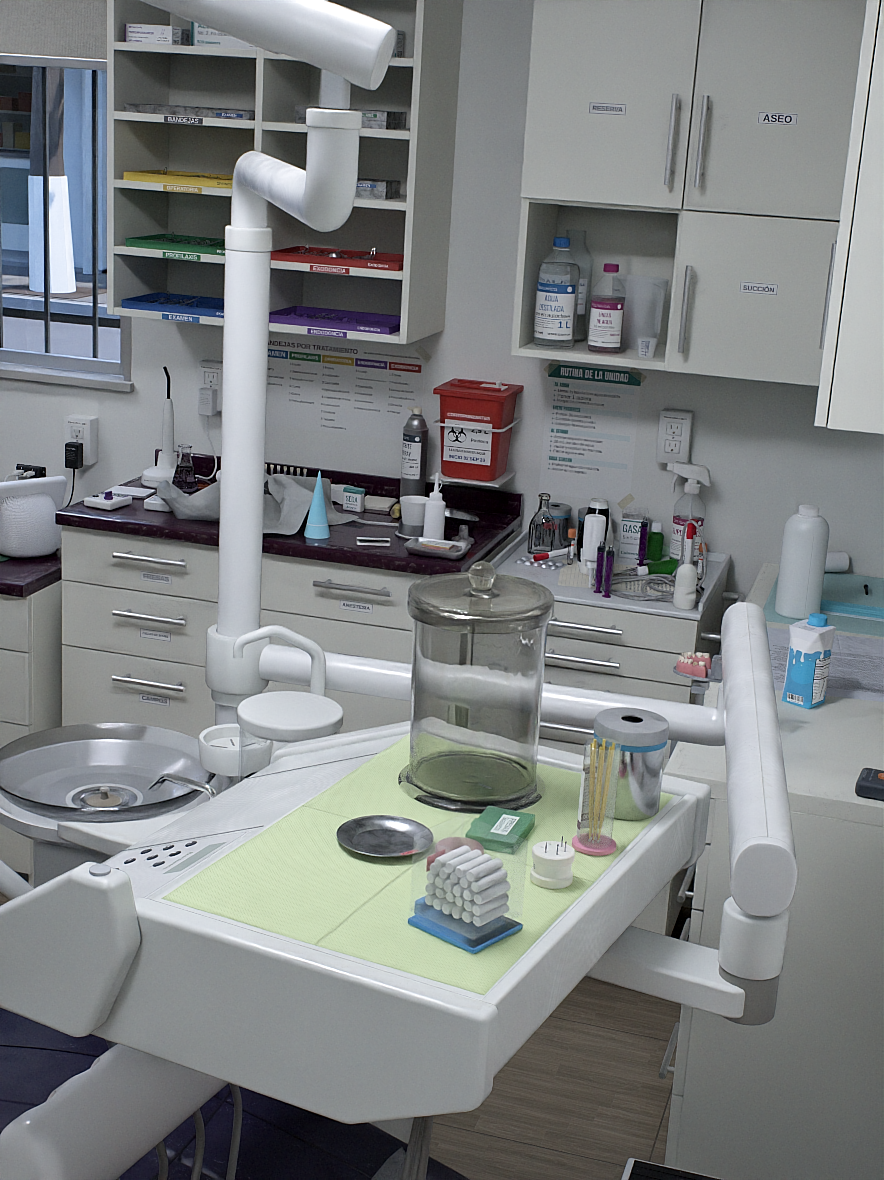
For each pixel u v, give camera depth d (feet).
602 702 7.456
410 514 11.898
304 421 13.208
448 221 12.421
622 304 11.497
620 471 12.576
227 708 7.910
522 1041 4.544
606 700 7.459
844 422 7.700
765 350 11.083
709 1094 8.750
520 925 4.718
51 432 13.881
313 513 11.778
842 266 7.538
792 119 10.678
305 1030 4.495
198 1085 5.726
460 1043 4.277
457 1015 4.264
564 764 5.890
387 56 5.005
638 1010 11.709
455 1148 10.061
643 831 5.417
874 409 7.647
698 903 8.506
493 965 4.524
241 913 4.724
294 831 5.261
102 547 12.153
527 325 11.779
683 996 5.226
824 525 10.885
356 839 5.224
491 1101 10.550
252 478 7.615
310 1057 4.508
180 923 4.620
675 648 11.225
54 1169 5.100
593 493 12.679
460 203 12.423
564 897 4.933
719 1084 8.719
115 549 12.126
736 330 11.105
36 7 12.835
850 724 9.182
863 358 7.606
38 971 4.752
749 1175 8.800
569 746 11.621
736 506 12.394
